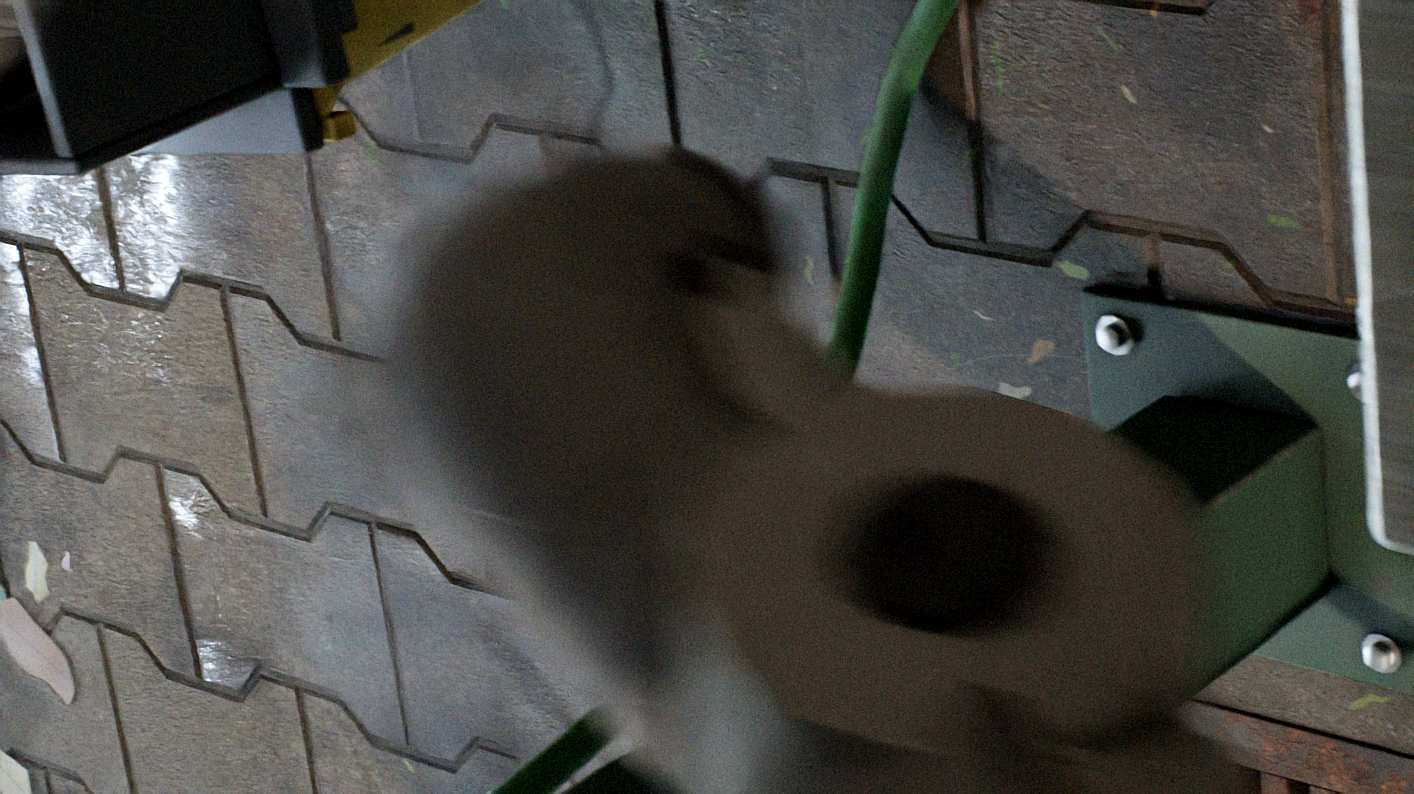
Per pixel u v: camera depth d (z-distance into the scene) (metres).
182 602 2.337
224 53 1.580
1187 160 1.650
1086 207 1.701
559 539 0.129
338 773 2.291
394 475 2.135
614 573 0.126
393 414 0.139
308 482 2.194
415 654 2.188
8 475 2.417
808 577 0.119
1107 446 0.124
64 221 2.262
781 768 0.117
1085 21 1.659
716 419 0.127
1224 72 1.617
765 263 0.141
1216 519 1.585
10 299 2.335
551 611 0.130
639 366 0.129
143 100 1.548
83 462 2.351
